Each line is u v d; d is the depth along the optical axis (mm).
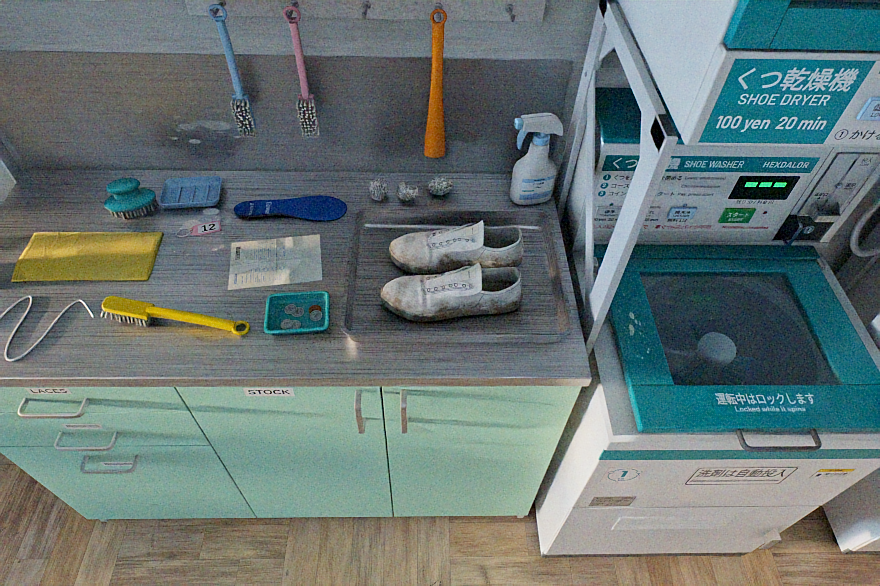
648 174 808
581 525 1375
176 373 1008
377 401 1116
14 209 1251
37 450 1254
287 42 1129
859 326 1176
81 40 1119
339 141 1304
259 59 1152
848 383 1063
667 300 1389
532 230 1250
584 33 1126
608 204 1183
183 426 1181
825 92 682
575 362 1044
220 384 1019
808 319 1160
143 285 1129
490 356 1047
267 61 1155
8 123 1253
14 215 1240
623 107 1125
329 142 1305
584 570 1618
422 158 1344
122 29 1104
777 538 1404
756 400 1034
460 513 1606
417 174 1361
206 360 1026
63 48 1130
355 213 1207
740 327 1377
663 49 803
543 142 1189
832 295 1195
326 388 1075
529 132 1294
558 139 1314
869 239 1503
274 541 1644
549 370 1032
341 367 1024
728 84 672
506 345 1063
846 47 641
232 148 1313
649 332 1123
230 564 1603
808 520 1722
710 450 1061
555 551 1534
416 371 1023
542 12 1081
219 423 1174
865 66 658
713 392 1042
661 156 771
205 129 1273
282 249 1198
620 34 924
